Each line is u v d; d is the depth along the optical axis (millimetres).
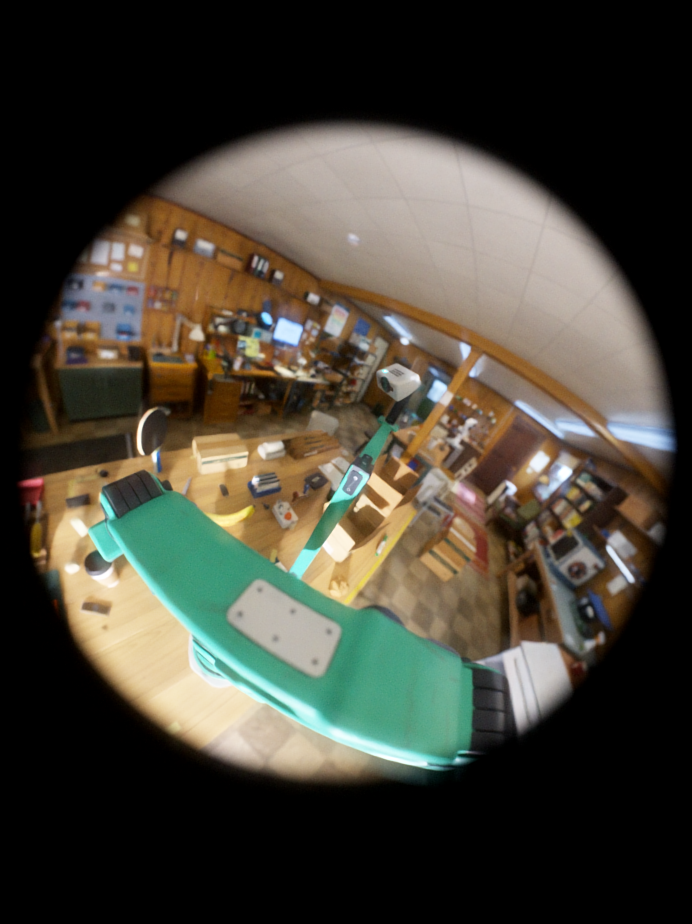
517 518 3231
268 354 2861
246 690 146
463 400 4725
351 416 4884
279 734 558
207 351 2012
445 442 4713
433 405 8575
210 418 2253
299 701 63
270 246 1872
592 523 1597
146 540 105
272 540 646
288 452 1084
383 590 1576
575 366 989
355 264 1632
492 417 4383
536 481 3965
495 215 435
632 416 805
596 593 1128
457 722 66
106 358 1313
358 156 410
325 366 3938
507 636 1507
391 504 860
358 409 5651
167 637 296
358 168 475
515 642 1253
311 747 543
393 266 1340
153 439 539
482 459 4679
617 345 526
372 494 910
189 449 775
